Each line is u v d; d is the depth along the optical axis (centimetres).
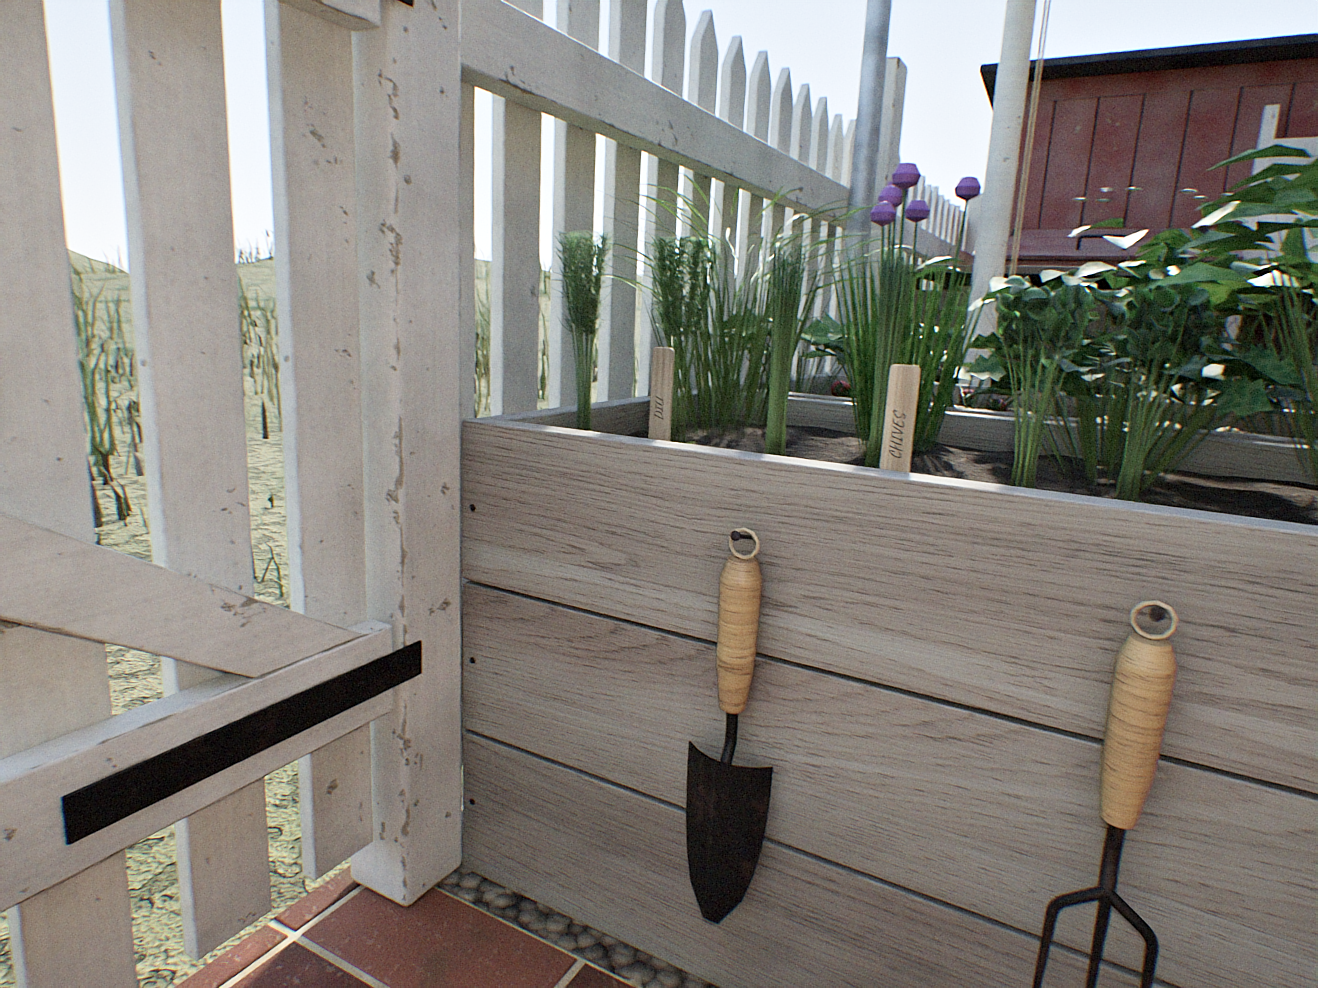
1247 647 47.8
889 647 58.2
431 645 75.0
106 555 49.2
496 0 73.8
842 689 60.5
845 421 105.3
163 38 50.5
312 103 60.1
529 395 92.7
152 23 49.9
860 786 61.0
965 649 55.7
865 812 61.2
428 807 77.8
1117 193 255.8
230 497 58.7
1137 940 53.3
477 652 78.0
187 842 59.6
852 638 59.5
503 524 73.8
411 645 72.4
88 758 49.7
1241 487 80.4
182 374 54.4
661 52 107.5
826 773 62.2
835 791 62.1
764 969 67.6
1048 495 52.5
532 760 76.6
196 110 52.9
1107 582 50.8
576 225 96.0
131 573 50.6
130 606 50.9
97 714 52.6
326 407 64.8
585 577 70.3
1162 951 52.7
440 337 70.7
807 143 157.3
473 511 75.3
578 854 75.6
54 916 52.0
